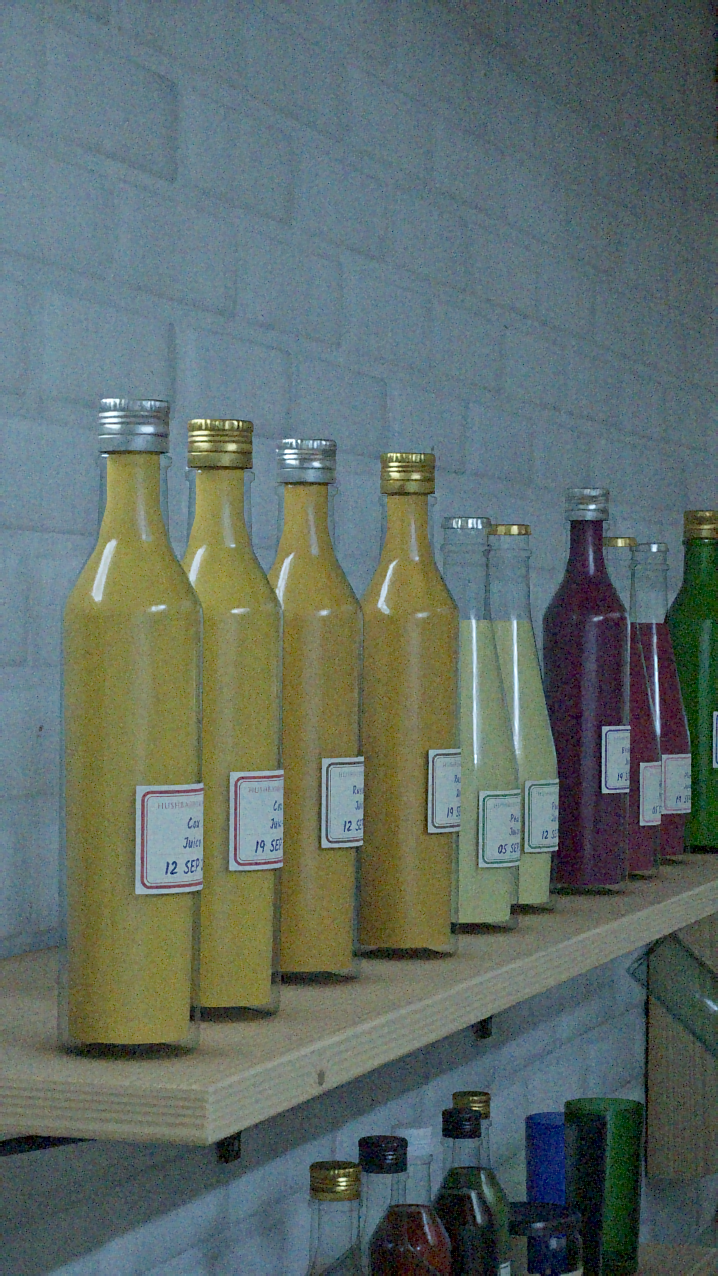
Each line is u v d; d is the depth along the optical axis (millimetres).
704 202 3537
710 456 3585
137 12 1846
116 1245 1830
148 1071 1242
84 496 1771
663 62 3302
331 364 2217
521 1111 2754
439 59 2472
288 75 2114
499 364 2658
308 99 2155
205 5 1958
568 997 2921
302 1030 1372
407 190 2398
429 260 2449
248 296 2039
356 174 2262
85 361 1773
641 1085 3252
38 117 1712
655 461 3280
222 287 1991
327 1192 1876
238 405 2021
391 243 2358
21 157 1685
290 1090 1296
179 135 1922
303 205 2146
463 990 1555
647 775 2193
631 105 3149
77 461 1761
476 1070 2608
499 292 2657
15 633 1681
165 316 1901
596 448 3012
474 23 2572
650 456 3254
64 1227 1754
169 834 1274
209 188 1965
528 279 2753
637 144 3189
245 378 2034
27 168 1692
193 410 1942
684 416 3427
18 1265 1693
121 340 1826
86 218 1773
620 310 3111
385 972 1602
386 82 2342
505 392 2683
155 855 1271
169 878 1274
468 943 1752
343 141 2241
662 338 3310
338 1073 1359
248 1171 2053
